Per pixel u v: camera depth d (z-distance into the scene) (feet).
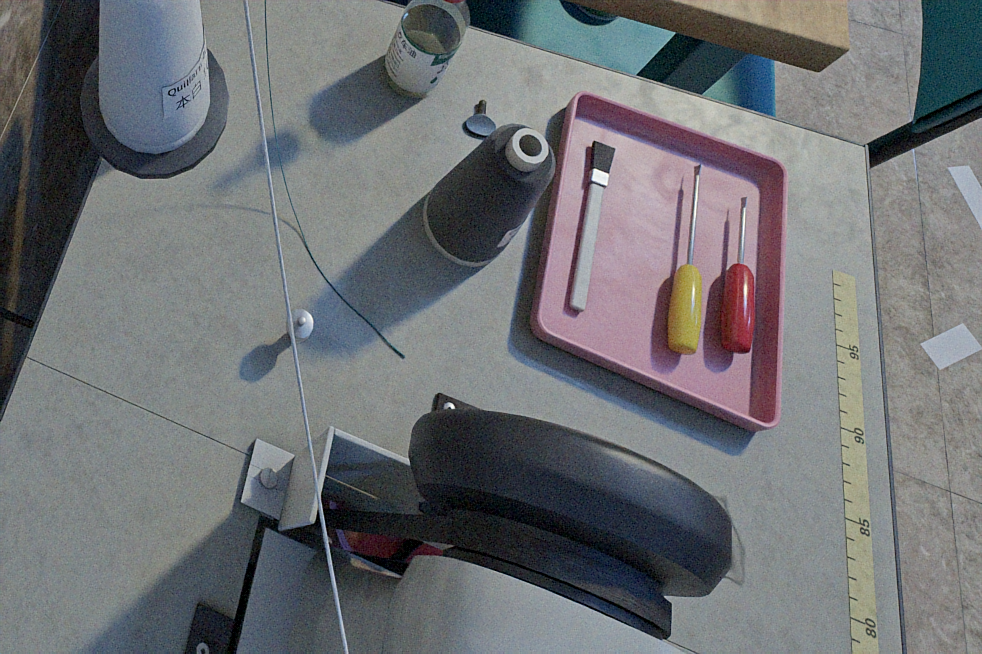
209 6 2.033
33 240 3.087
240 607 1.547
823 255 1.673
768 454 1.507
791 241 1.689
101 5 1.046
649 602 0.795
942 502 3.641
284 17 2.007
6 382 3.255
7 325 3.052
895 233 4.212
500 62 1.919
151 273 1.722
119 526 1.503
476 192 1.511
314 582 1.408
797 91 4.614
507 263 1.696
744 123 1.817
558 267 1.677
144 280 1.716
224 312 1.677
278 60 1.951
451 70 1.915
